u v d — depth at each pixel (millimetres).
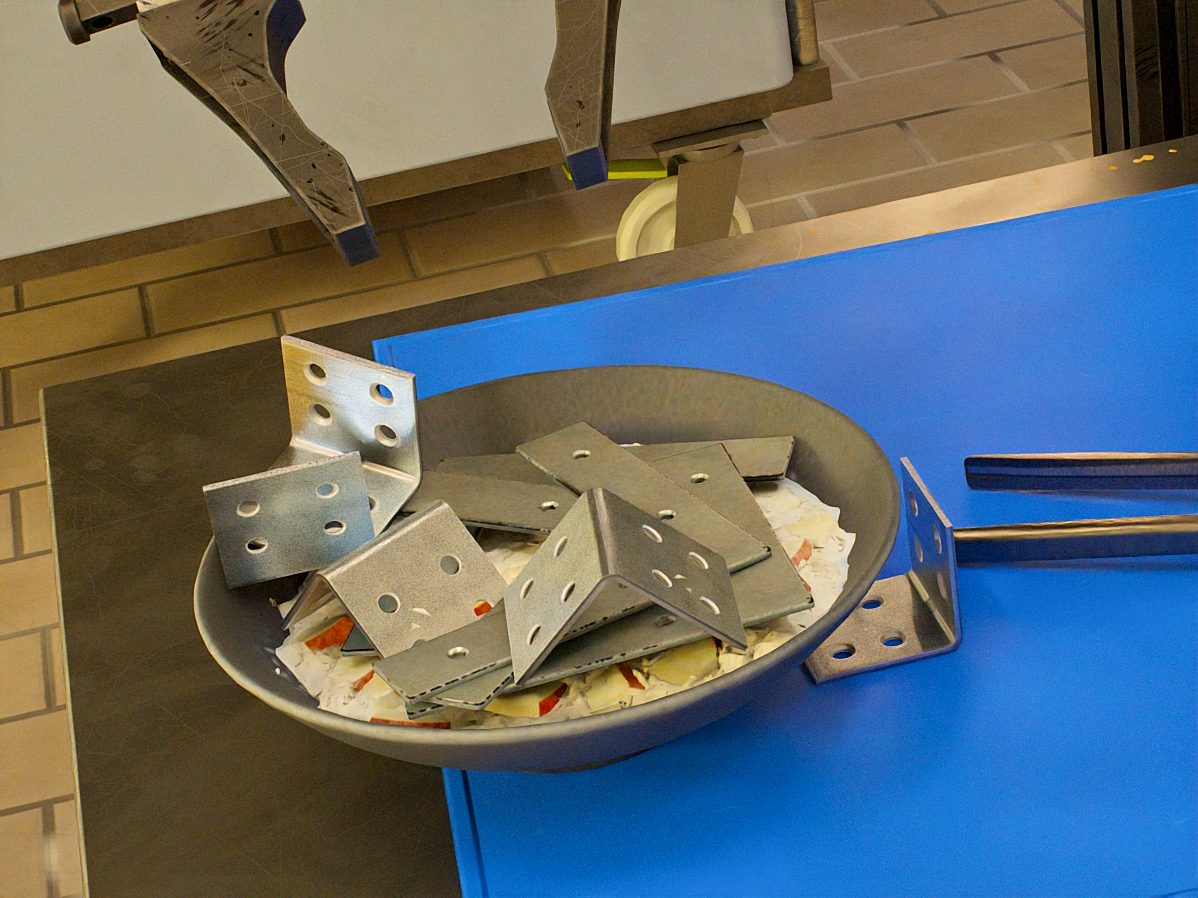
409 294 2828
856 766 751
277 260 2941
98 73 2451
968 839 718
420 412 847
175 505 926
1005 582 817
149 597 878
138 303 2898
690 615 701
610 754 718
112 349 2814
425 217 2982
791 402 821
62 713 2261
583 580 702
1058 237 1001
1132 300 953
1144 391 900
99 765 803
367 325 1020
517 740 696
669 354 966
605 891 721
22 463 2634
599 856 733
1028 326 947
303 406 810
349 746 794
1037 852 710
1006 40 3174
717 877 719
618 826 743
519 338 991
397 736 702
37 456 2642
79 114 2463
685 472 800
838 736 764
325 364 795
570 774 766
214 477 938
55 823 2133
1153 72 1215
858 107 3072
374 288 2851
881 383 928
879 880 709
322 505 763
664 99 2574
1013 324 950
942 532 777
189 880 751
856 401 920
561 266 2835
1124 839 710
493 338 994
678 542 731
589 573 701
